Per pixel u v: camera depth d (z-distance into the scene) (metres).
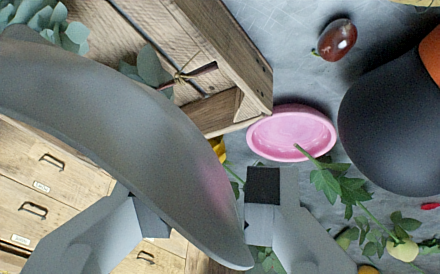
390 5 0.367
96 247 0.096
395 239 0.794
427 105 0.330
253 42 0.422
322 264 0.080
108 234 0.098
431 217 0.764
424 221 0.783
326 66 0.443
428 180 0.352
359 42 0.409
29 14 0.333
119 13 0.399
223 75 0.459
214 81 0.469
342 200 0.677
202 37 0.327
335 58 0.384
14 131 1.630
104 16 0.400
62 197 1.742
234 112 0.438
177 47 0.427
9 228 1.509
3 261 1.458
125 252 0.107
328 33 0.373
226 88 0.478
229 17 0.386
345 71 0.446
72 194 1.790
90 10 0.395
